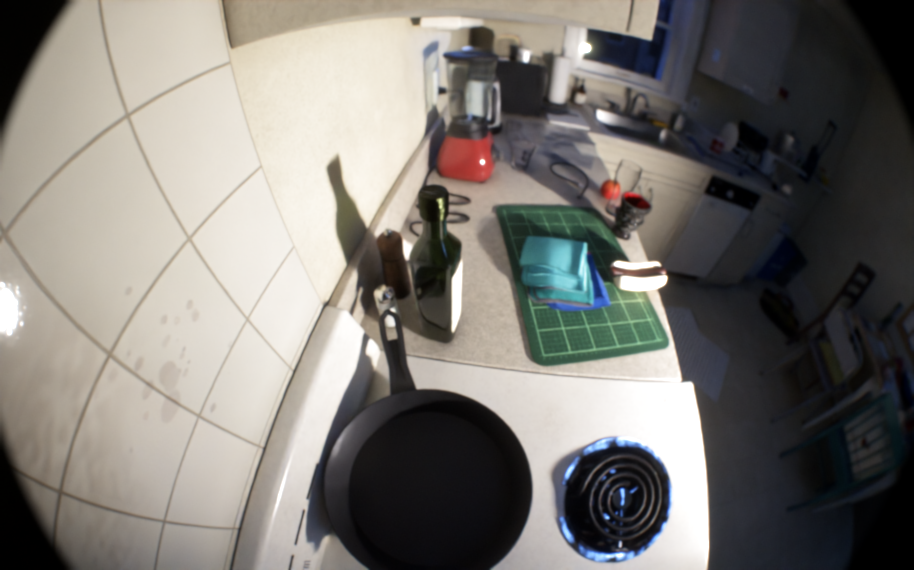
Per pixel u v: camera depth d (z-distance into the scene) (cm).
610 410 42.5
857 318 69.7
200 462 17.6
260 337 27.6
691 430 38.6
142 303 13.3
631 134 156.9
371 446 37.2
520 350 50.1
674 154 118.1
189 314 17.9
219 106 16.8
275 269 29.3
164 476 13.2
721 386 130.9
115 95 7.4
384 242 46.9
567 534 30.4
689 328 158.6
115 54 6.0
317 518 28.4
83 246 8.1
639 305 56.1
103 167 8.4
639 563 25.9
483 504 32.5
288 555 22.2
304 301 36.1
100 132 7.4
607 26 13.1
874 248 75.6
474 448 37.6
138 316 12.9
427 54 70.3
